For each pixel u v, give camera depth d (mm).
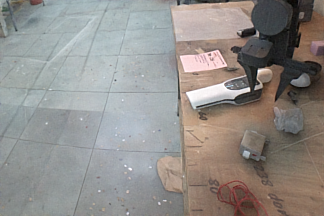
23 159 1442
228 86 616
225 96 600
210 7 1251
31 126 1717
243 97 596
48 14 3915
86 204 1124
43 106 1913
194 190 434
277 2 353
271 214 372
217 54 847
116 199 1127
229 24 1047
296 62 395
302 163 435
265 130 522
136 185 1183
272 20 363
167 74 2046
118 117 1685
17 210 1129
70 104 1895
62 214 1088
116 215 1051
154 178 1203
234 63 789
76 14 3714
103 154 1411
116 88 1994
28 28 3504
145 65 2226
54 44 2911
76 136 1579
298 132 497
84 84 2112
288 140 485
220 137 537
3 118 1829
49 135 1616
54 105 1908
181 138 1246
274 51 413
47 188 1235
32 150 1505
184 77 778
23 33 3357
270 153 468
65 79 2222
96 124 1657
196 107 605
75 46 2785
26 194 1210
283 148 471
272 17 362
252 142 473
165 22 2977
